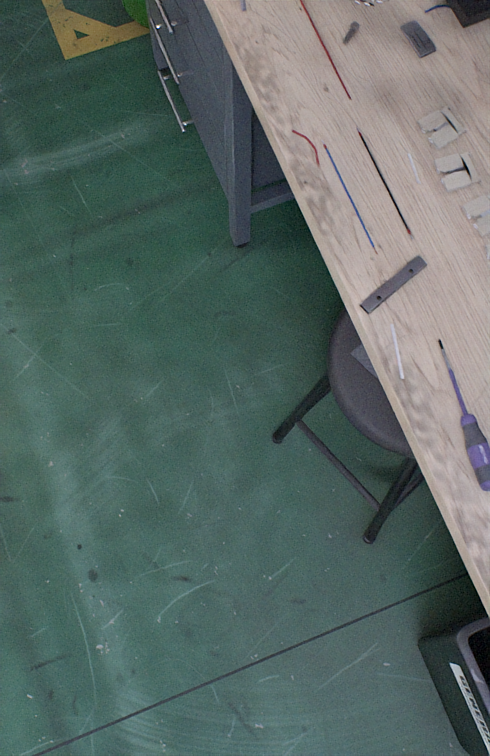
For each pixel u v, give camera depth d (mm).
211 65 1517
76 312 1985
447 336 1016
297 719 1722
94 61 2194
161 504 1851
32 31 2221
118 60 2196
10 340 1963
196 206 2070
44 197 2075
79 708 1725
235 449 1889
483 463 945
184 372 1942
